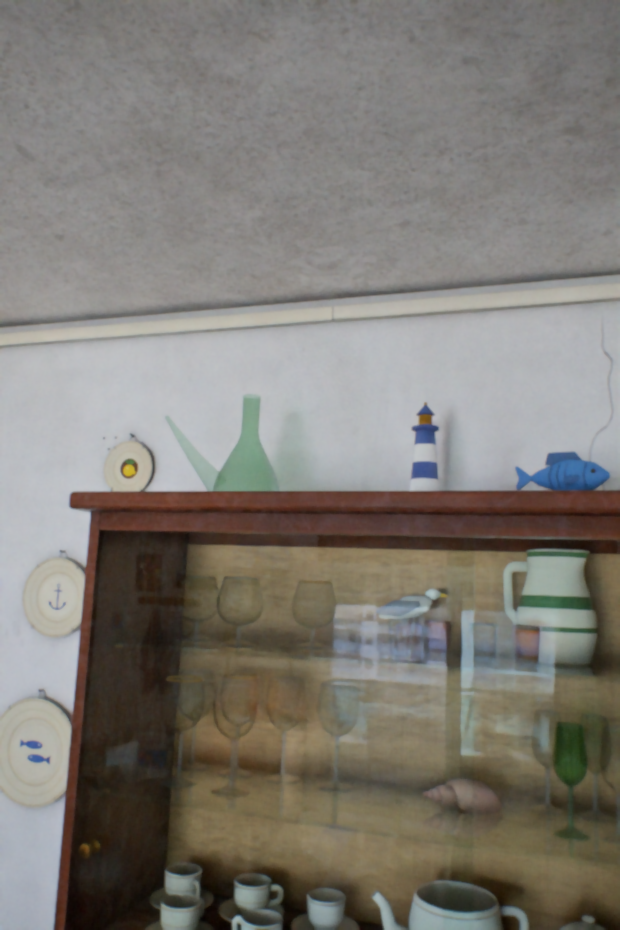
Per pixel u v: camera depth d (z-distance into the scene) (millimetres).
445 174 1082
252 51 852
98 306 1655
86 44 852
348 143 1018
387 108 941
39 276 1506
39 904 1534
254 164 1078
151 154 1064
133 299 1606
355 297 1543
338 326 1544
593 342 1378
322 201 1171
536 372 1402
